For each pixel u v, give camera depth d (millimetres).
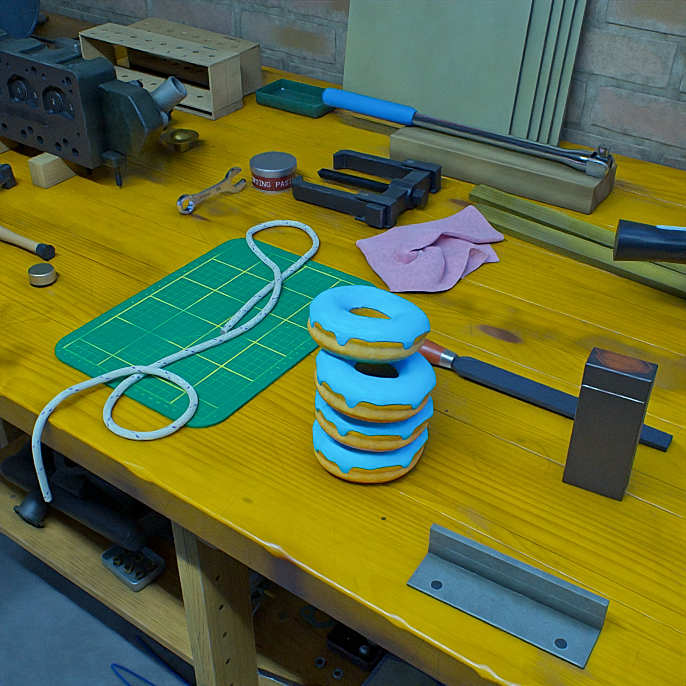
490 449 784
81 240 1089
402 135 1253
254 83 1496
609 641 623
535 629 627
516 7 1234
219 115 1408
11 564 1804
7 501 1449
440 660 626
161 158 1286
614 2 1208
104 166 1264
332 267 1037
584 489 744
